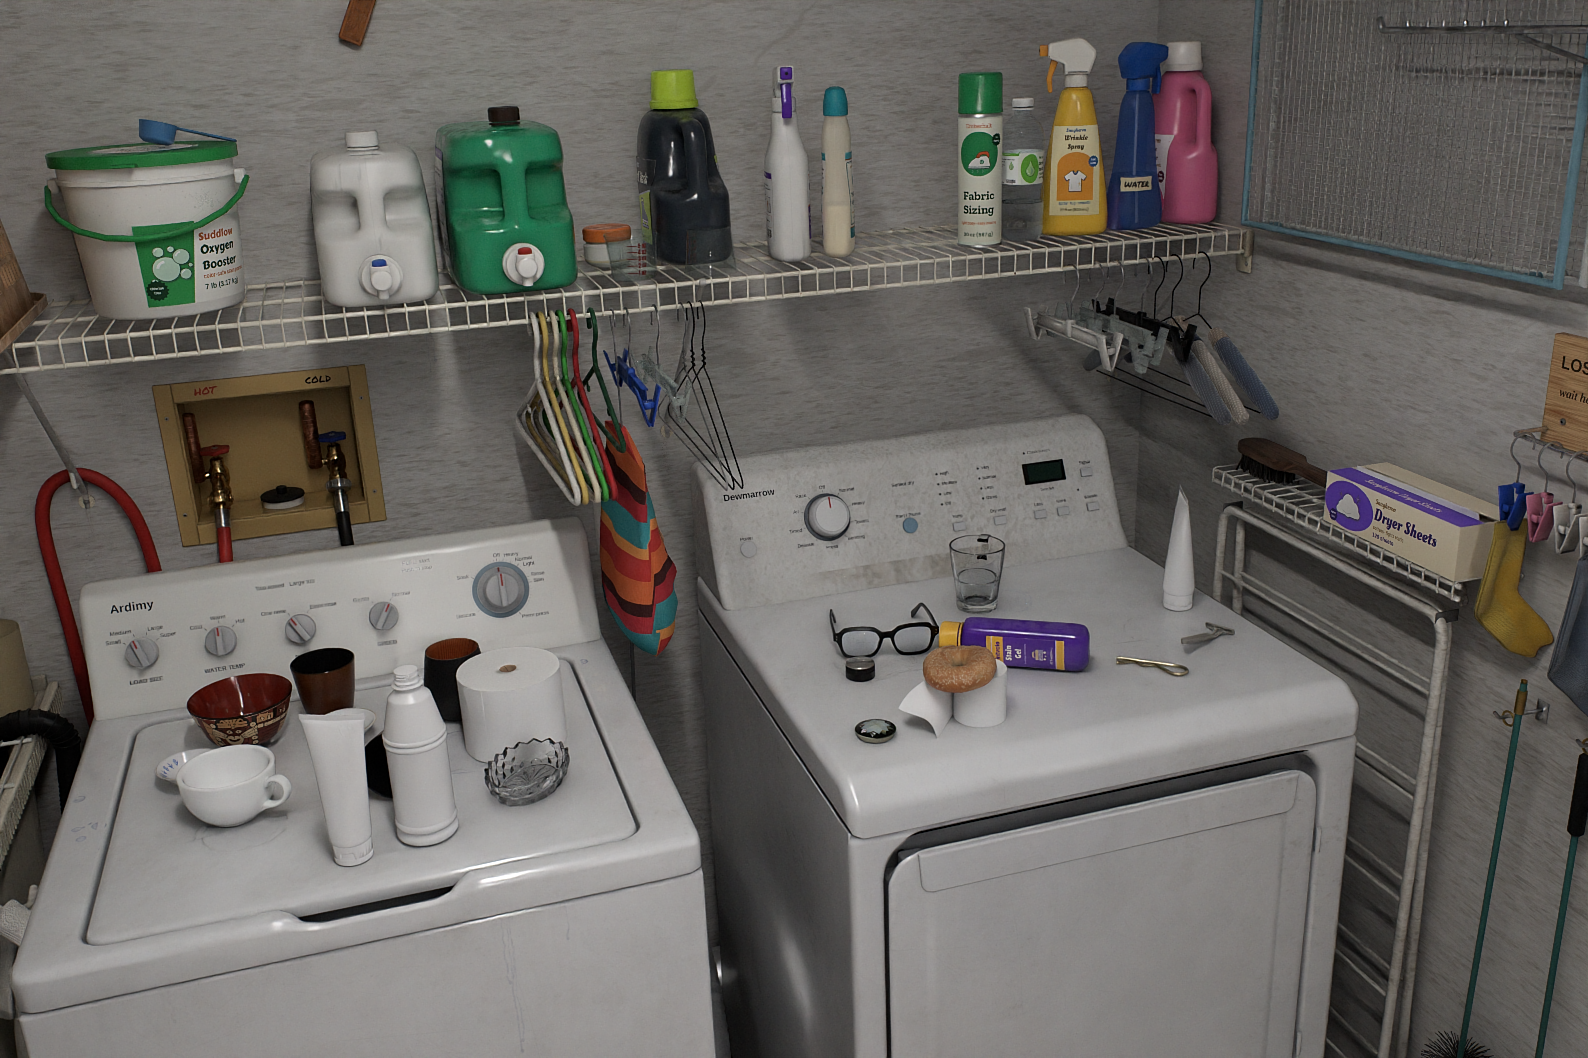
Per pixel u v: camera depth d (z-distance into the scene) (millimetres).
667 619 1937
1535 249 1669
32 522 2048
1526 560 1747
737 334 2289
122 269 1767
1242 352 2247
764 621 2038
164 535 2110
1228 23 2168
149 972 1397
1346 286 1993
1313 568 2150
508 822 1586
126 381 2029
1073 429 2290
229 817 1574
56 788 2175
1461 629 1869
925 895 1660
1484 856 1886
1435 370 1850
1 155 1896
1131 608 2033
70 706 2144
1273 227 2018
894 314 2362
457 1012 1520
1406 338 1893
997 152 2048
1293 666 1837
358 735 1477
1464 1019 1885
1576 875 1740
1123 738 1699
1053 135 2119
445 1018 1518
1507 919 1862
